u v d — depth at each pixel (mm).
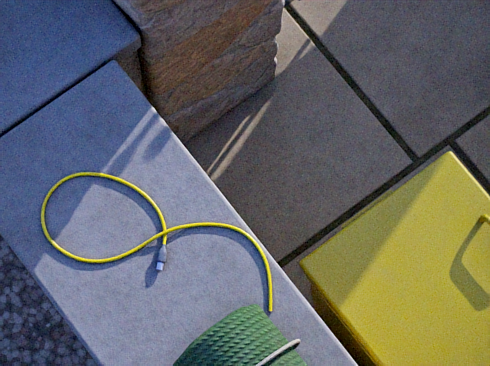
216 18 2375
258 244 2115
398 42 3001
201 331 2079
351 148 2937
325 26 3011
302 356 2068
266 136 2944
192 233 2119
